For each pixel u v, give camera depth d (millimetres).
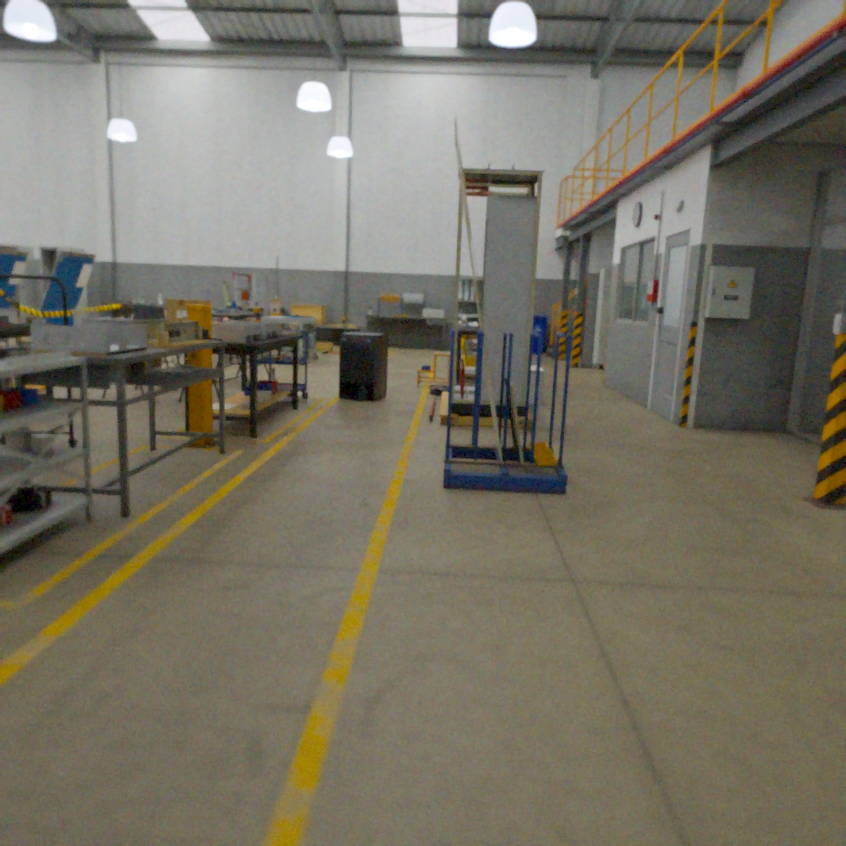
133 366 3950
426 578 2999
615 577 3095
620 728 1983
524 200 6376
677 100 7924
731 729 1999
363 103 16639
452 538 3519
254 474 4613
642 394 8636
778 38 14095
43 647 2298
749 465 5493
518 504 4165
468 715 2016
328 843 1523
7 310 11206
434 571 3080
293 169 16973
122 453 3576
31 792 1640
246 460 4991
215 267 17466
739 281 6754
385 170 16885
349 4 14581
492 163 16751
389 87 16552
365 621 2577
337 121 16594
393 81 16525
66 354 3544
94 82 16676
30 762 1743
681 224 7437
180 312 7353
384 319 17512
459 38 15832
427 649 2388
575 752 1868
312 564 3104
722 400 7084
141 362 3944
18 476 2960
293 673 2202
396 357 14432
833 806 1701
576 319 13576
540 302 17274
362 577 2981
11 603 2606
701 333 6977
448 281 17281
